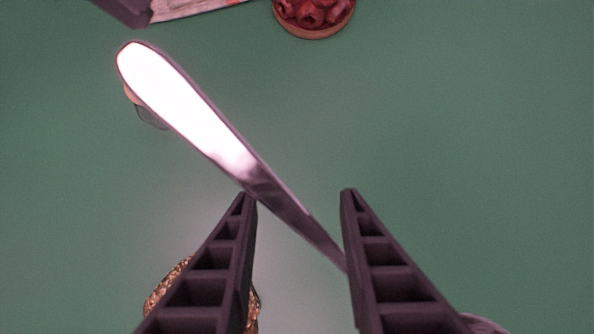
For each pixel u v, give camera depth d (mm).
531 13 416
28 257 402
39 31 435
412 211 393
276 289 388
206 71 421
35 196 410
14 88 427
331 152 404
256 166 108
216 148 106
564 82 405
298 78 416
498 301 379
